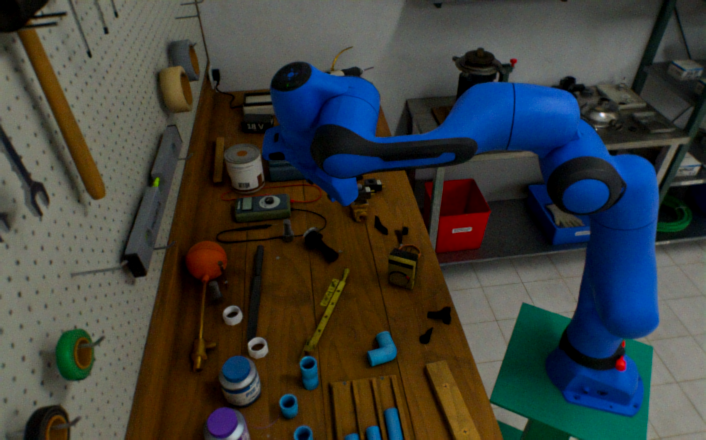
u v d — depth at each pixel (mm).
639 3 2134
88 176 692
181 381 1066
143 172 1038
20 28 534
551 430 1352
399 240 1400
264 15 1944
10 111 579
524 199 2706
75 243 707
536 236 2480
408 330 1166
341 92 806
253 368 1005
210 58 2021
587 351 1112
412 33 2076
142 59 1109
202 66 1835
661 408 1973
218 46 1995
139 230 900
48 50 684
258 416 1006
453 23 2073
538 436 1395
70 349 579
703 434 1893
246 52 2027
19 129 596
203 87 1791
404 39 2087
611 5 2122
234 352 1121
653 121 2097
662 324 2284
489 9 2057
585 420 1151
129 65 1017
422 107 2200
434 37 2100
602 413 1164
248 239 1404
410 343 1138
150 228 933
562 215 2557
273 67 2084
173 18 1447
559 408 1174
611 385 1139
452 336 1153
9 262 549
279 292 1255
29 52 578
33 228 603
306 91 791
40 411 518
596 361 1116
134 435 884
